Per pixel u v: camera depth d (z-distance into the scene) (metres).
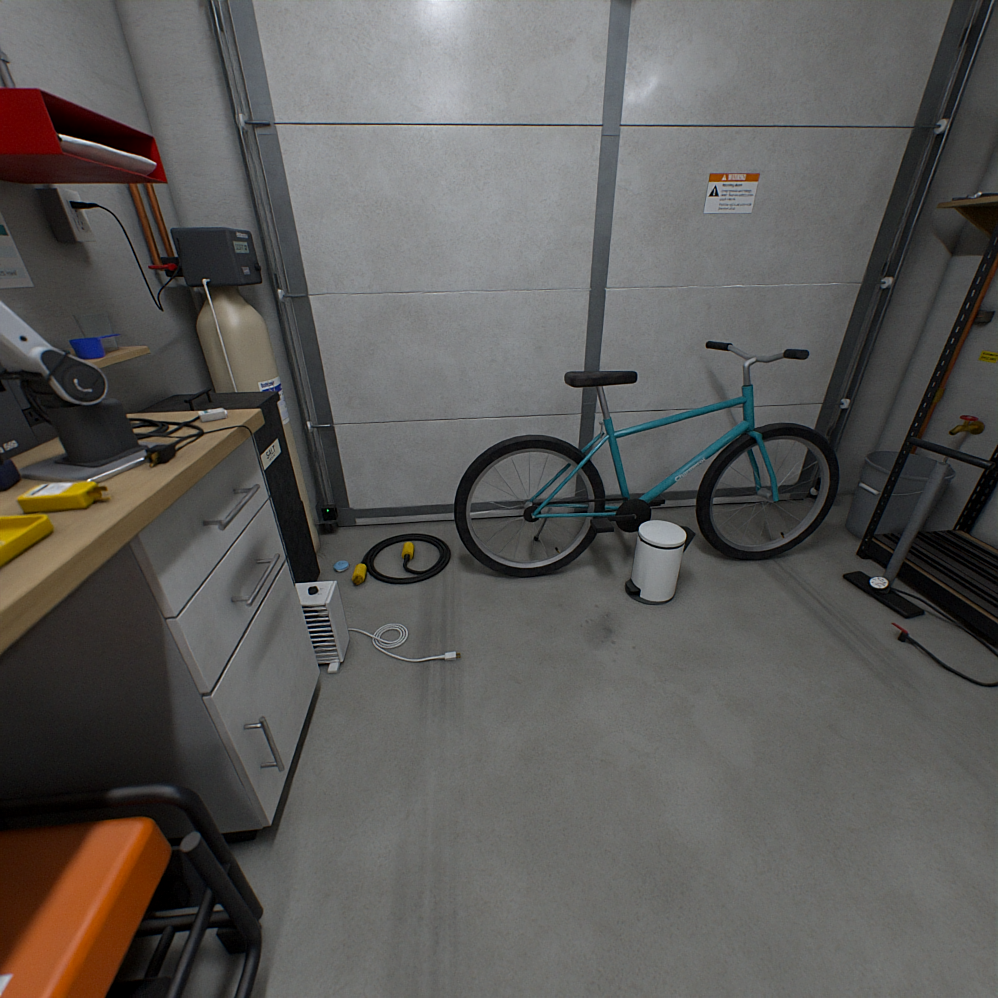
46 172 0.944
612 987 0.831
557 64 1.539
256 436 1.420
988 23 1.561
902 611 1.663
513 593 1.817
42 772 0.852
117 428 0.734
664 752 1.224
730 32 1.542
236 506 0.853
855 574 1.857
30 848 0.607
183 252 1.446
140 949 0.887
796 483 2.413
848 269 1.938
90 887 0.568
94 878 0.577
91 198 1.275
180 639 0.740
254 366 1.638
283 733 1.092
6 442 0.757
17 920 0.541
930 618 1.658
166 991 0.619
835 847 1.022
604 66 1.553
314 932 0.905
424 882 0.976
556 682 1.432
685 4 1.499
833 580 1.859
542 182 1.691
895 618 1.660
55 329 1.137
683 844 1.031
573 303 1.900
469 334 1.919
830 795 1.120
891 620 1.652
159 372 1.524
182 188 1.640
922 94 1.672
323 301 1.810
